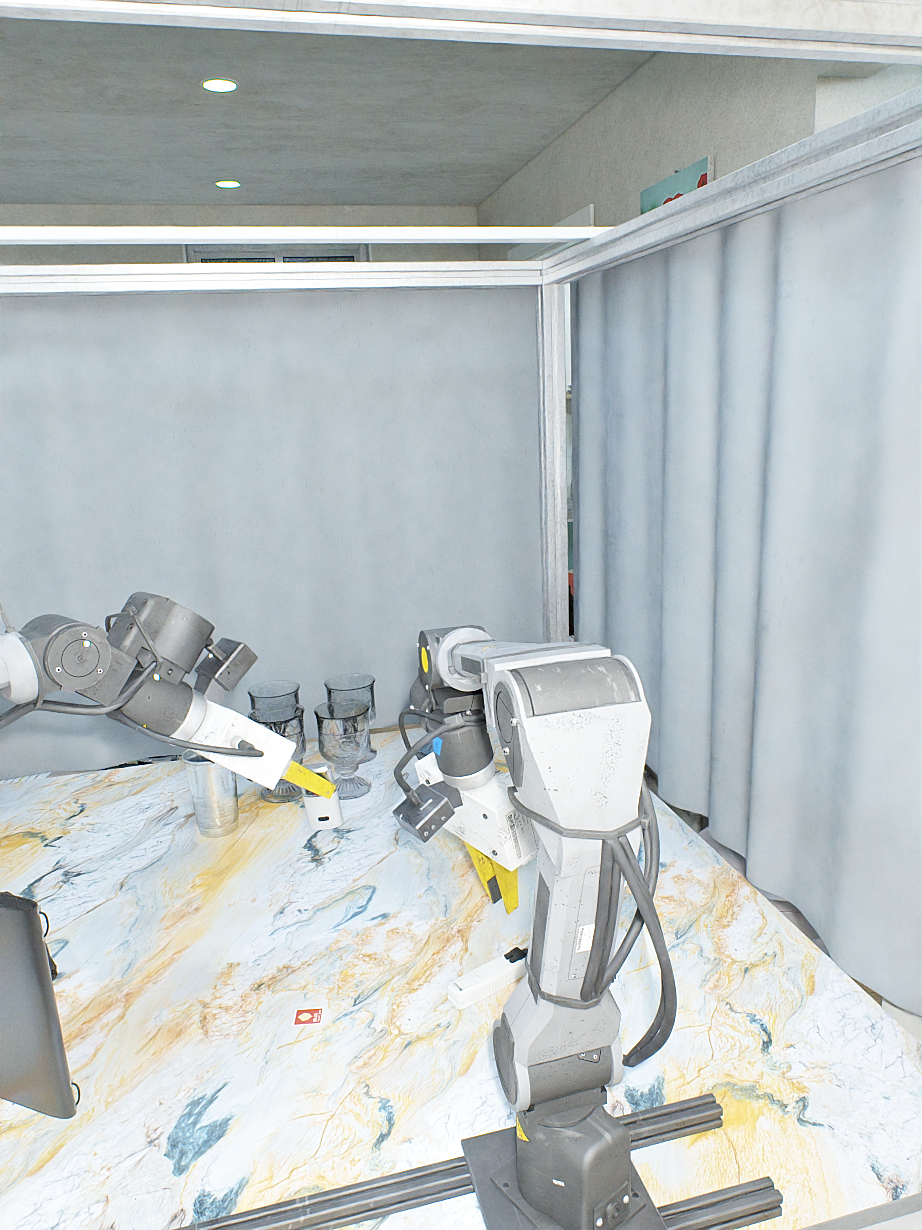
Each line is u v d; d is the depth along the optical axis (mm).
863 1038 847
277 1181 720
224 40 2238
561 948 553
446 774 832
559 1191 631
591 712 517
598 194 2929
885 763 858
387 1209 683
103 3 393
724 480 1100
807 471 945
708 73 2205
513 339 1577
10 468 1425
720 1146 734
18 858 1260
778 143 1957
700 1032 864
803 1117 759
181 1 389
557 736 507
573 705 518
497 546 1658
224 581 1563
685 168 2315
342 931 1053
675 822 1279
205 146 3151
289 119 2890
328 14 416
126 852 1263
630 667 538
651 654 1407
